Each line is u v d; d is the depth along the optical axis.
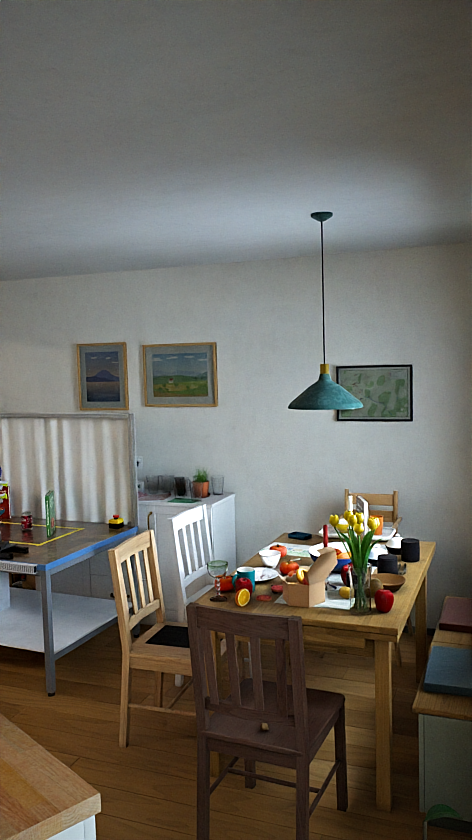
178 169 2.433
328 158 2.352
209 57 1.546
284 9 1.344
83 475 4.688
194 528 4.568
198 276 4.839
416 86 1.746
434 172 2.571
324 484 4.641
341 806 2.759
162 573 4.682
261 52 1.528
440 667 2.867
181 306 4.904
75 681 3.961
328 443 4.608
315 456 4.647
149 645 3.278
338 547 3.479
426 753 2.617
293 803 2.815
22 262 4.480
